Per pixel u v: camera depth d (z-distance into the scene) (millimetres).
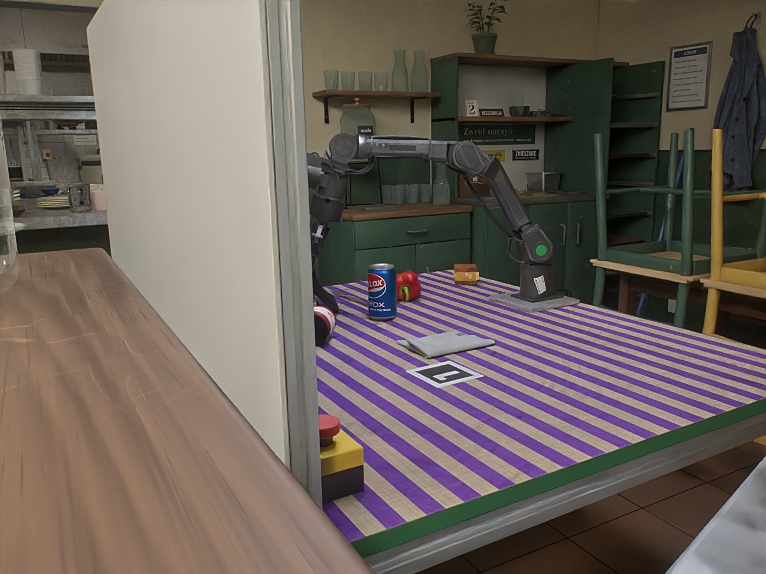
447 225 3041
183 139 764
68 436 119
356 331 1356
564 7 3680
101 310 215
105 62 1229
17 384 147
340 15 3060
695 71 3307
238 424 123
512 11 3517
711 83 3247
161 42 802
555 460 785
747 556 328
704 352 1174
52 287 253
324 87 3084
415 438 852
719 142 1826
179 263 867
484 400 974
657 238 3635
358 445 716
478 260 3149
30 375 153
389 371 1109
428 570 1839
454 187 3255
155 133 902
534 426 881
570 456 794
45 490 100
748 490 389
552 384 1033
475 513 709
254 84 529
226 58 585
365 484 739
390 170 3330
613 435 849
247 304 620
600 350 1198
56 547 86
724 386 1010
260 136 532
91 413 130
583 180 3523
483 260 3113
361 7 3103
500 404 958
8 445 116
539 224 3205
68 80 6604
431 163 3414
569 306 1526
